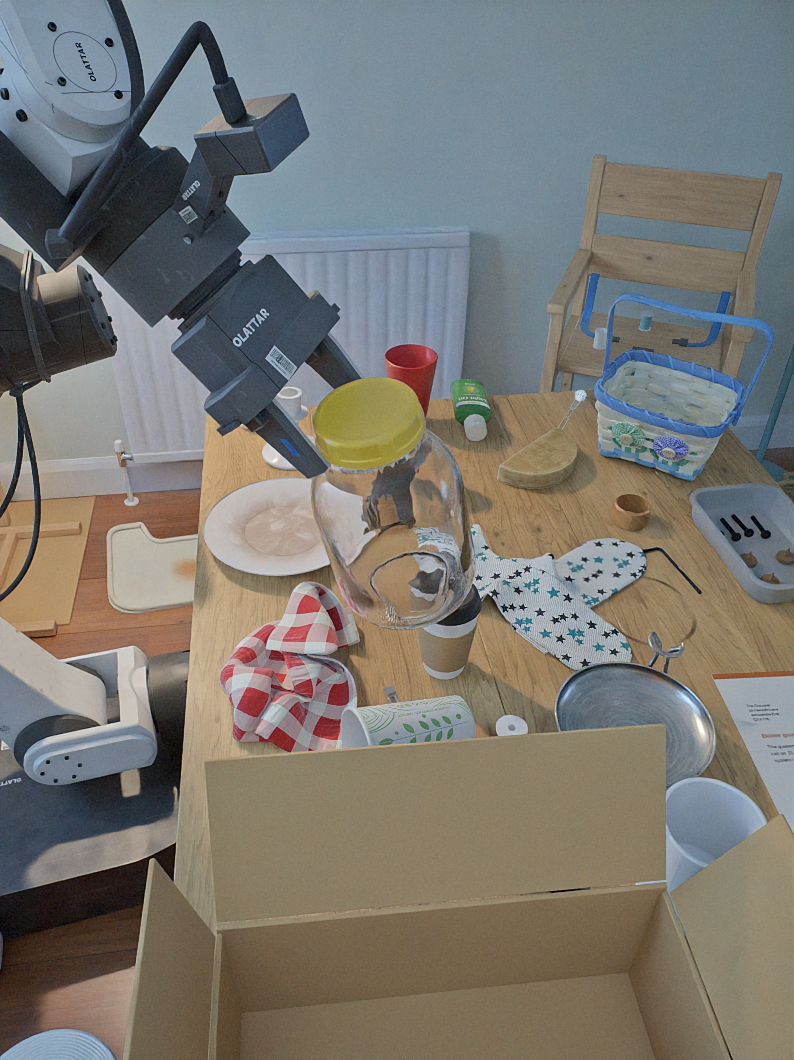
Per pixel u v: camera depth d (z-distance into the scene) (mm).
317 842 533
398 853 539
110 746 1330
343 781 530
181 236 484
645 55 1889
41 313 934
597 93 1925
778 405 2301
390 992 612
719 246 2201
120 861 1324
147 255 484
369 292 2061
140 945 430
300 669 826
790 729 827
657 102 1955
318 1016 608
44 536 2224
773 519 1093
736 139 2034
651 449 1143
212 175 436
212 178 447
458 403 1269
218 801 523
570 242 2137
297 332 540
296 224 2013
